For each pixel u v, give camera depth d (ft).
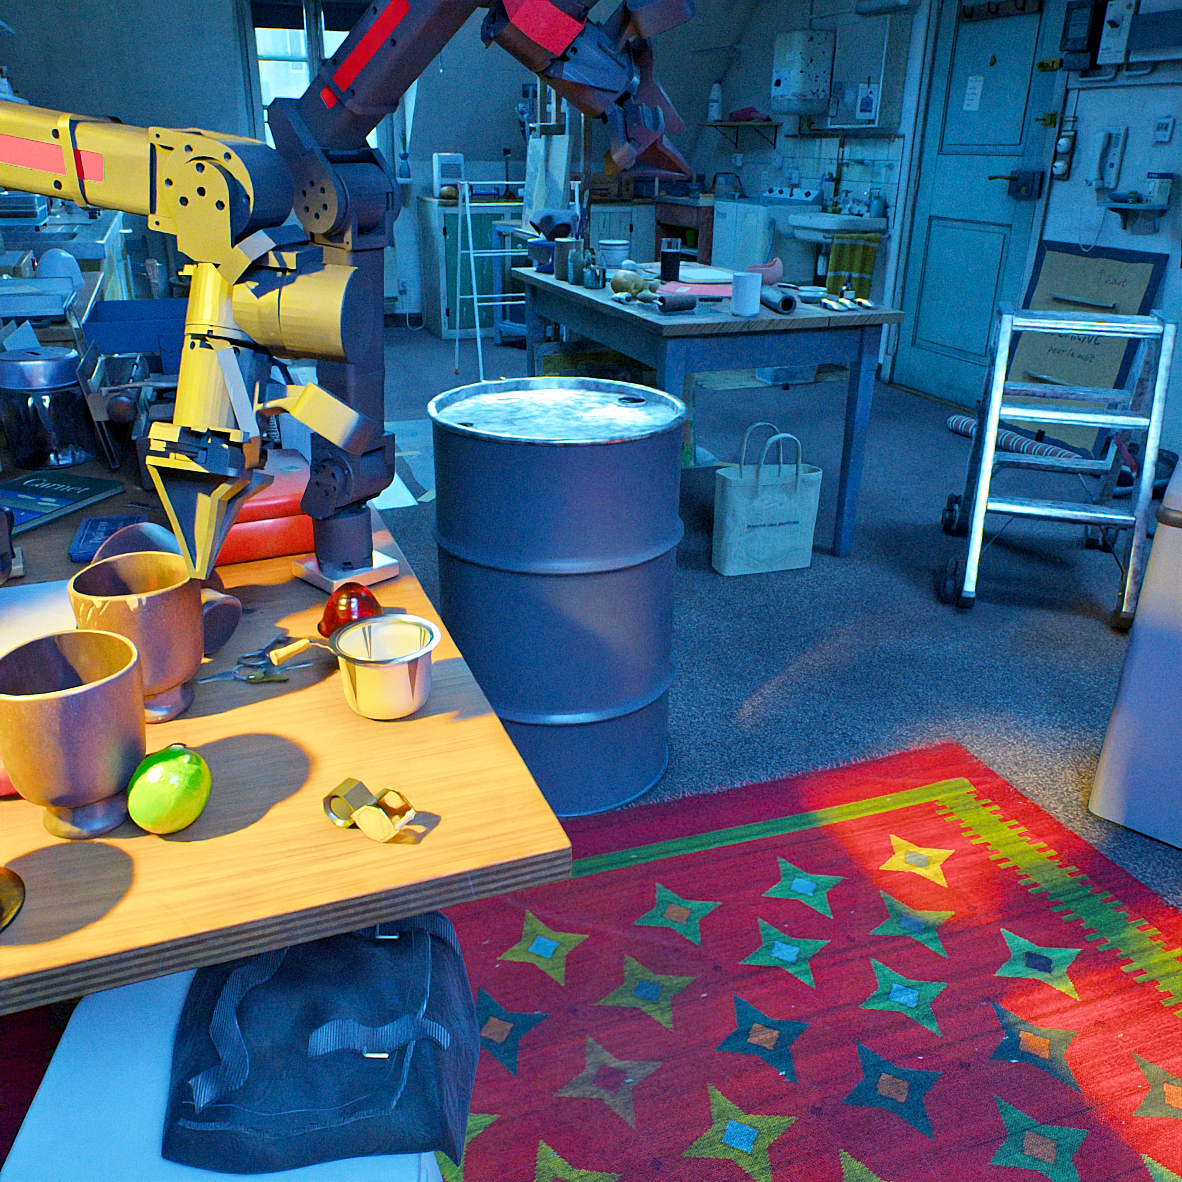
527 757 6.169
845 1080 4.551
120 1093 2.757
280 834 2.279
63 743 2.099
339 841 2.259
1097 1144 4.273
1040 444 13.518
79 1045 2.901
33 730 2.073
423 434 14.490
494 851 2.233
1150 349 9.093
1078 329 8.852
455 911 5.521
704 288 10.355
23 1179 2.527
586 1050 4.687
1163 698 5.855
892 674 8.075
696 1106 4.421
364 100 2.835
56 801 2.163
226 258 2.061
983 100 15.132
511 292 21.565
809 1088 4.510
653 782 6.619
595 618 5.832
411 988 2.820
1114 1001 4.990
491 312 21.570
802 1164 4.174
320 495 3.362
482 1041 4.726
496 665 6.003
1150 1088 4.531
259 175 2.060
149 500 4.363
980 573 10.005
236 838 2.265
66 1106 2.718
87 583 2.673
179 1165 2.566
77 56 17.727
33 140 2.077
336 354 2.155
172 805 2.192
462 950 5.257
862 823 6.281
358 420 2.154
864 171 17.852
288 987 2.787
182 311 6.354
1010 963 5.215
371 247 3.072
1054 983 5.094
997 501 9.068
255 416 2.189
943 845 6.090
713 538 10.002
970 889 5.730
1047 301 14.277
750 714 7.485
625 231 21.964
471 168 22.191
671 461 5.844
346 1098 2.590
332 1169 2.560
